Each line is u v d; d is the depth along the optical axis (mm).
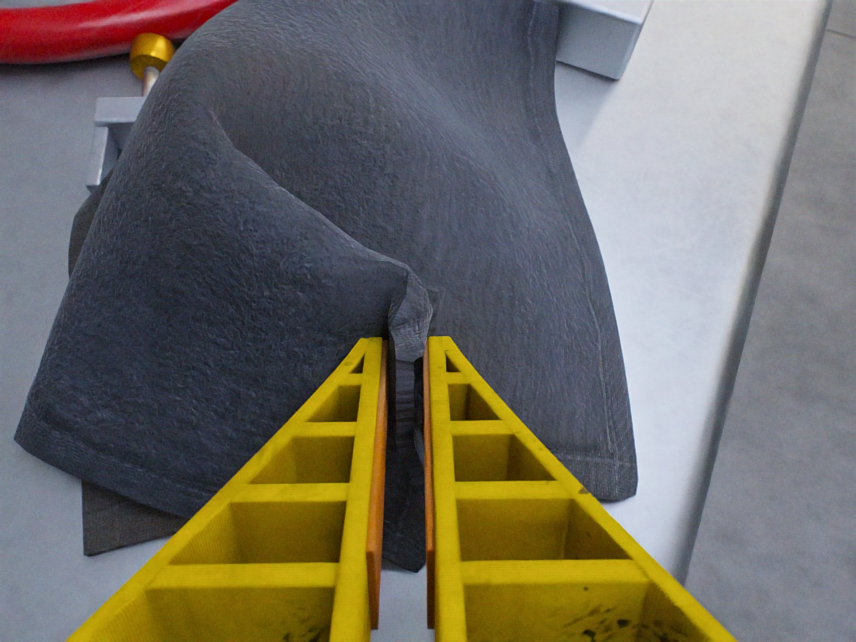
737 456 1080
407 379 119
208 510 91
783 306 1183
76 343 145
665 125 199
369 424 107
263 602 82
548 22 189
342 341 132
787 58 210
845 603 1002
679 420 165
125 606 78
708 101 202
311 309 125
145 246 131
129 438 143
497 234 150
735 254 183
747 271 183
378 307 128
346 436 105
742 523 1041
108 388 143
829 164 1299
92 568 149
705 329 174
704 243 184
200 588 81
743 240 185
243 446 138
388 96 147
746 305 181
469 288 141
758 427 1099
